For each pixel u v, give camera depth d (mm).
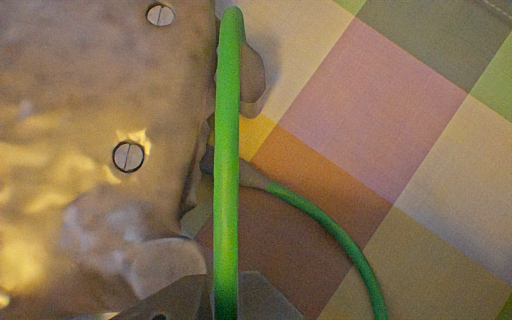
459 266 237
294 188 237
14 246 162
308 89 244
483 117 246
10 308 161
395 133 243
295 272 233
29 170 164
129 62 170
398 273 235
